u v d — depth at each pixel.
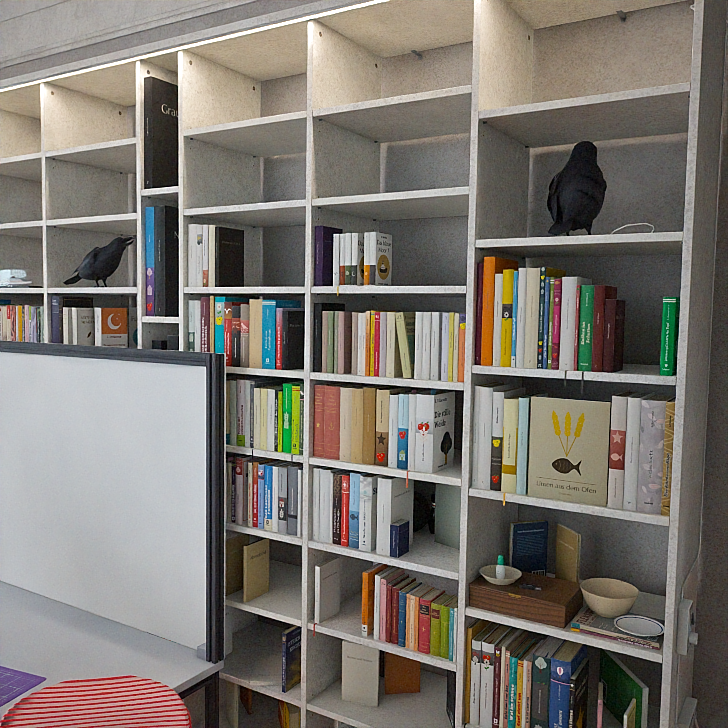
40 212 3.327
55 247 2.822
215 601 2.287
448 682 2.199
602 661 2.105
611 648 1.765
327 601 2.266
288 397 2.248
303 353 2.312
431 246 2.419
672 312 1.668
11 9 3.463
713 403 2.005
